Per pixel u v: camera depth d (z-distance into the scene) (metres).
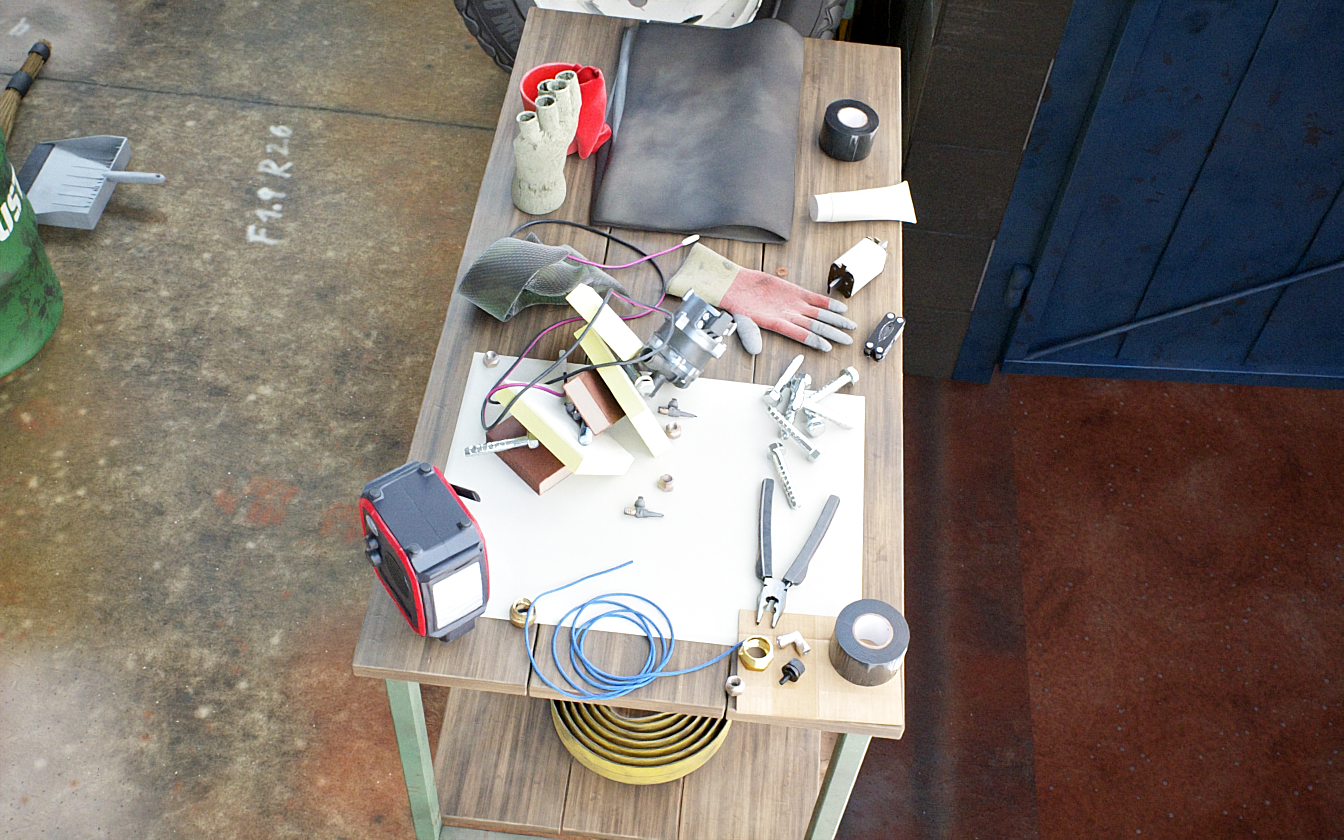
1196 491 2.768
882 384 1.817
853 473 1.723
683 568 1.622
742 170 1.991
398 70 3.403
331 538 2.564
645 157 2.035
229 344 2.834
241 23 3.477
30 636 2.402
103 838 2.195
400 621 1.556
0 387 2.729
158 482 2.615
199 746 2.299
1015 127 2.393
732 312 1.864
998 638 2.524
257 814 2.234
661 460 1.717
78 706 2.329
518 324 1.841
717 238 1.964
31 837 2.188
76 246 2.974
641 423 1.648
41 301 2.763
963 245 2.610
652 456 1.720
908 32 2.634
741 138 2.039
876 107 2.166
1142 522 2.712
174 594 2.471
